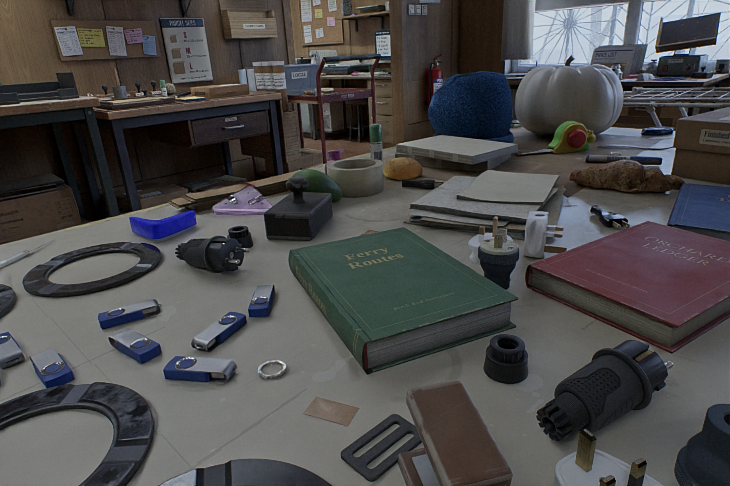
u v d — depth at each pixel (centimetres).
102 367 40.0
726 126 77.3
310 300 49.2
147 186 289.1
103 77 271.8
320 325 44.6
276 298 49.9
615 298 41.4
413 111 471.0
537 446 30.0
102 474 28.8
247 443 31.4
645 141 115.7
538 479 27.7
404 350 38.6
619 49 358.5
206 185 300.1
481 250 48.2
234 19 309.1
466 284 44.3
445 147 99.7
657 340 39.2
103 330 45.6
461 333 40.6
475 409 24.5
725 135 77.8
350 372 37.8
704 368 36.3
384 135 511.6
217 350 41.6
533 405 33.4
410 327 37.9
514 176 83.3
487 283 44.3
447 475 21.4
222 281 54.4
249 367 39.1
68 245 67.6
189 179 322.0
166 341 43.3
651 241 52.6
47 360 39.5
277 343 42.1
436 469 22.1
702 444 23.9
